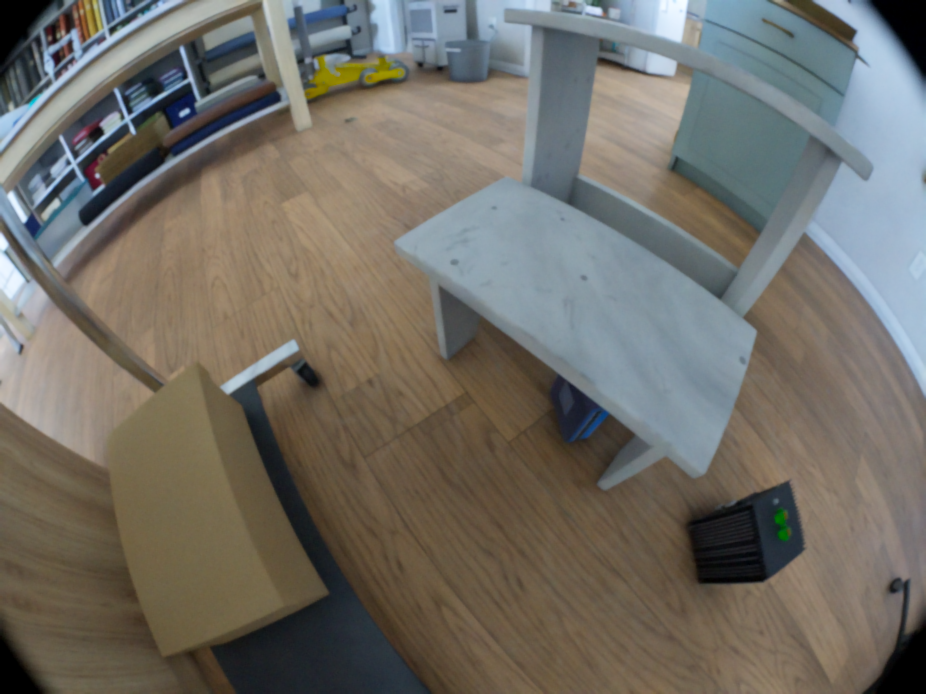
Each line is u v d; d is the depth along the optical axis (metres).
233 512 0.256
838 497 0.359
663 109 1.467
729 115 0.639
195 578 0.214
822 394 0.493
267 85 1.036
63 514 0.211
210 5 0.556
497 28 1.529
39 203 1.069
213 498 0.262
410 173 0.938
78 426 0.512
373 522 0.448
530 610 0.372
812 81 0.318
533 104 0.343
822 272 0.722
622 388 0.275
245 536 0.245
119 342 0.284
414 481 0.481
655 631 0.327
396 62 1.644
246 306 0.683
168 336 0.653
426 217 0.807
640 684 0.280
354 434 0.522
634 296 0.330
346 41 2.455
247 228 0.856
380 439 0.517
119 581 0.254
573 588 0.384
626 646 0.322
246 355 0.611
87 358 0.636
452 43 1.480
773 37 0.326
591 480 0.468
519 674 0.318
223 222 0.898
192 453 0.286
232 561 0.230
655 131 1.207
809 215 0.181
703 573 0.349
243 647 0.260
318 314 0.656
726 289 0.424
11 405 0.529
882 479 0.331
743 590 0.328
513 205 0.416
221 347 0.625
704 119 0.724
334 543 0.430
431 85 1.551
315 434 0.523
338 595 0.314
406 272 0.705
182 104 1.637
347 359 0.597
